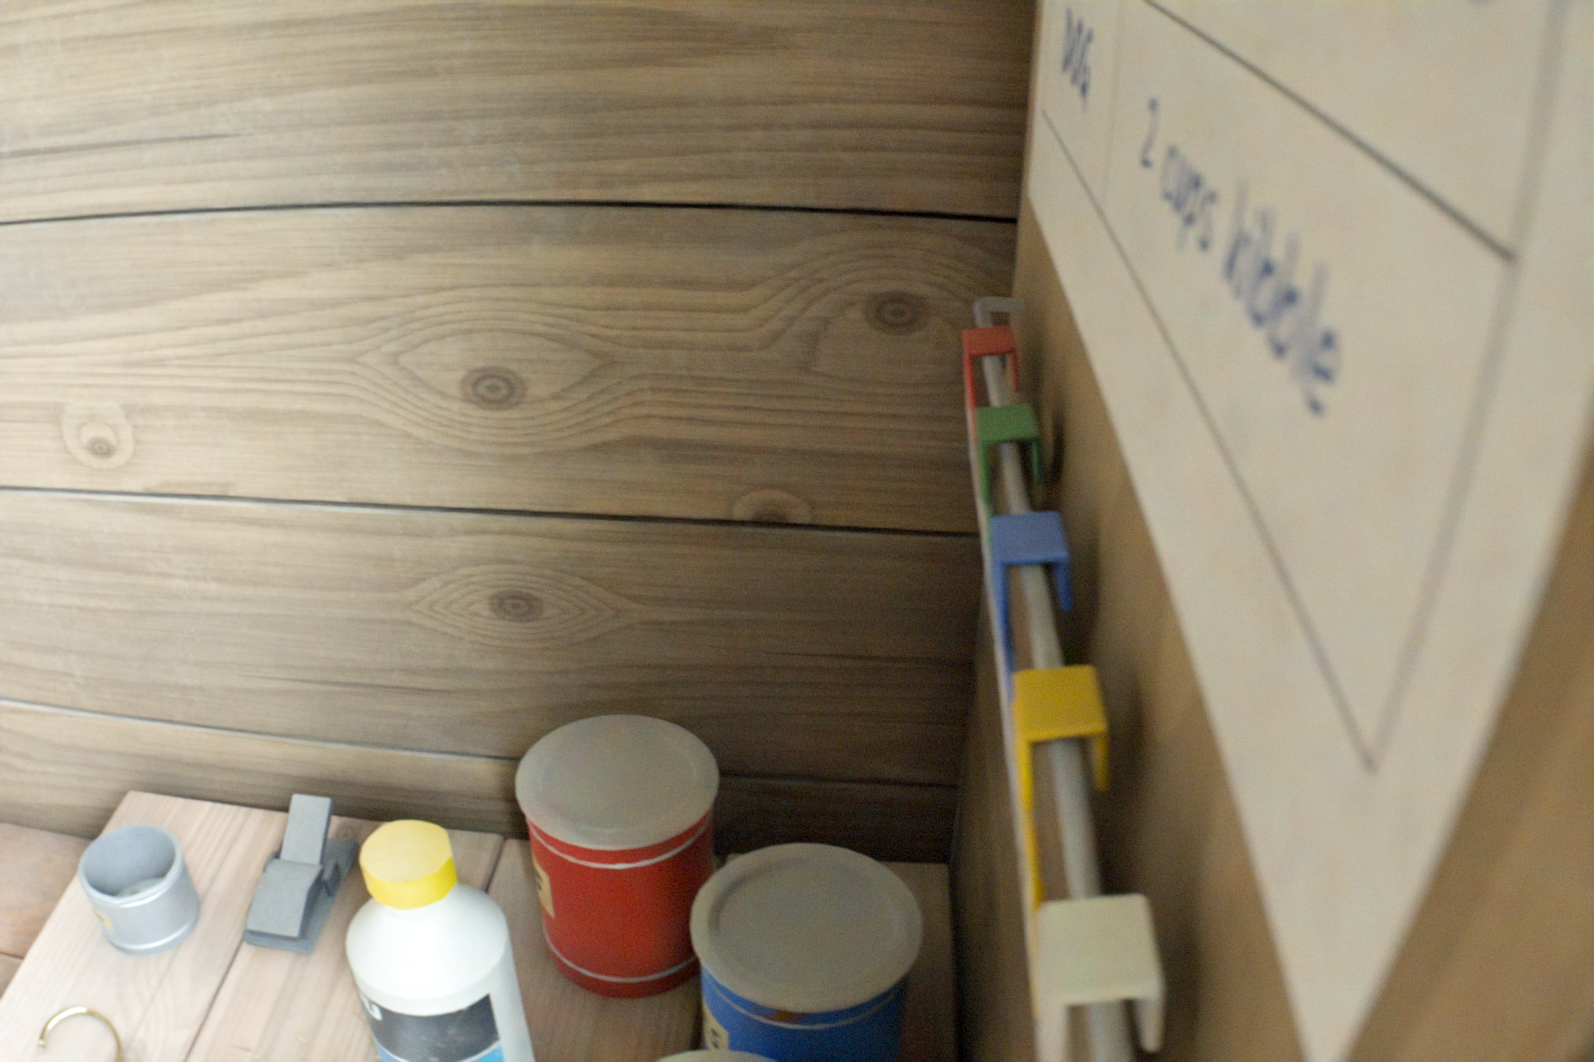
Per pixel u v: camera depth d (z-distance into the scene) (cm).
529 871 80.7
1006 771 60.0
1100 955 21.4
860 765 81.9
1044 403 45.3
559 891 68.9
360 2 59.7
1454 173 12.9
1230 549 21.7
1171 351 26.5
